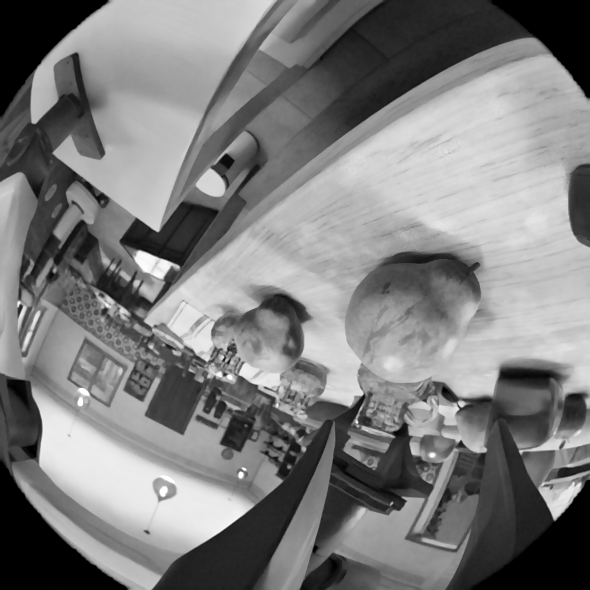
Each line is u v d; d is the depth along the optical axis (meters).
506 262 0.147
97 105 0.247
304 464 0.077
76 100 0.225
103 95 0.230
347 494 0.184
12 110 0.454
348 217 0.178
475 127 0.095
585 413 0.195
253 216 0.247
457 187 0.125
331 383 0.591
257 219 0.225
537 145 0.083
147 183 0.365
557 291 0.139
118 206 2.359
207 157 0.519
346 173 0.149
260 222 0.221
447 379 0.336
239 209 1.277
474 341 0.236
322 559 0.157
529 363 0.224
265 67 0.879
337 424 0.221
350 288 0.248
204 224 1.787
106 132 0.291
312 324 0.351
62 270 3.086
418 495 0.175
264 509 0.062
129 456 4.589
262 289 0.322
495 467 0.068
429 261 0.179
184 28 0.148
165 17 0.136
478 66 0.079
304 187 0.173
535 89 0.061
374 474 0.176
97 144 0.307
